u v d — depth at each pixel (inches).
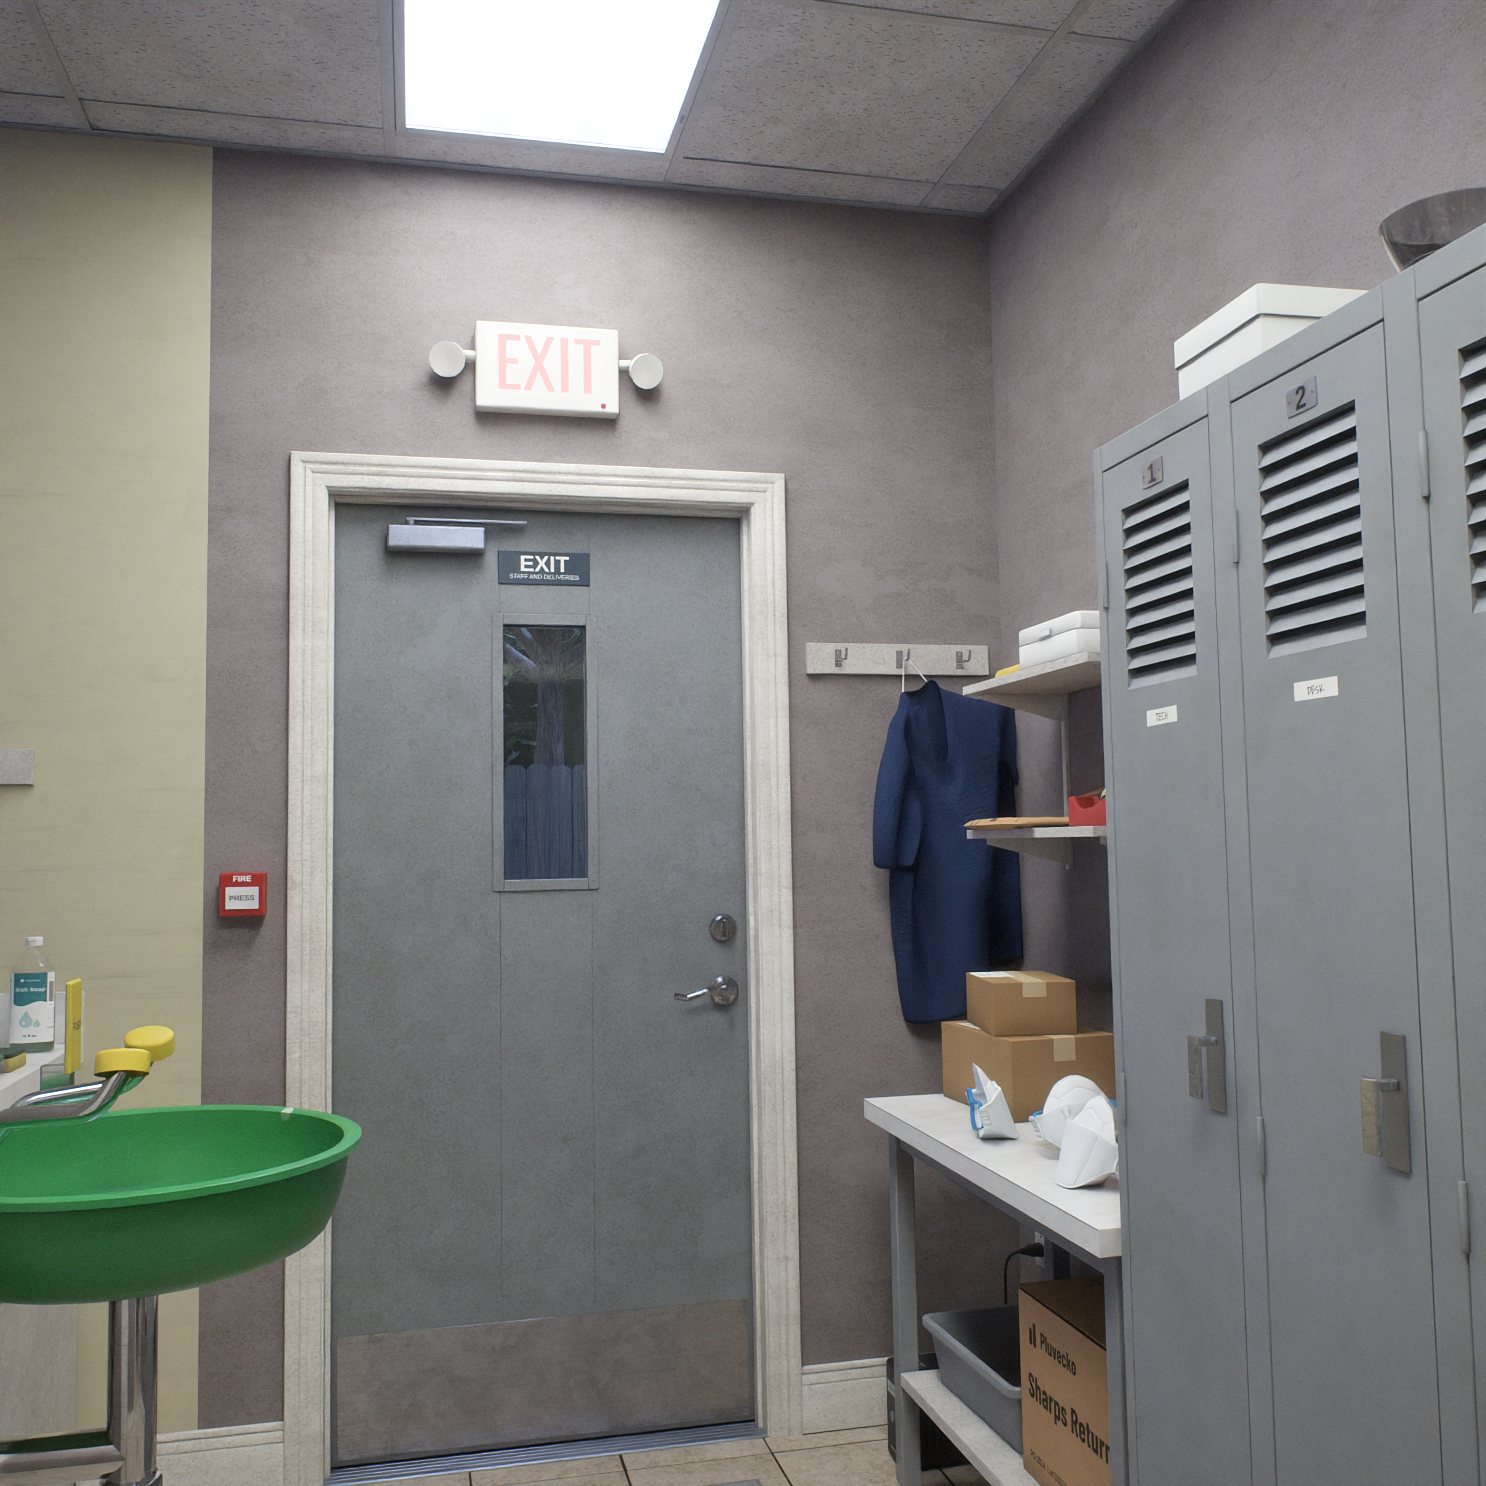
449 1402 115.59
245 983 111.72
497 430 119.77
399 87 107.38
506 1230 117.73
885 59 105.09
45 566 110.64
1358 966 53.12
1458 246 47.98
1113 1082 103.23
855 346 127.95
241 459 114.71
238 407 114.97
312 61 104.00
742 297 125.79
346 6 97.29
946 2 98.02
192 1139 42.84
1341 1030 54.09
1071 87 109.48
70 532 111.26
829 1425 119.28
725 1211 122.11
